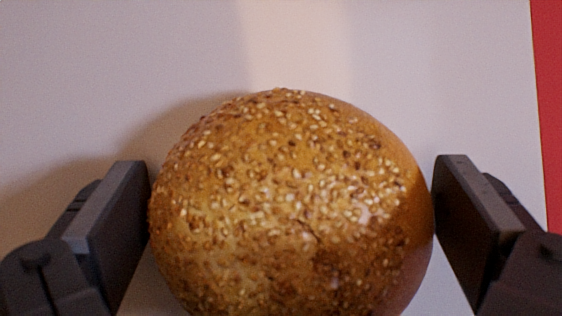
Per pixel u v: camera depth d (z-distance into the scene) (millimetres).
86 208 101
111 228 101
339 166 105
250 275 105
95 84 138
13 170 142
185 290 113
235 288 106
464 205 104
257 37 135
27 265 83
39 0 136
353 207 104
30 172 142
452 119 135
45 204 143
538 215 137
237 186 104
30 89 139
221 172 106
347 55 134
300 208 103
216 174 106
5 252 145
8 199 143
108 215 100
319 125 109
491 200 100
